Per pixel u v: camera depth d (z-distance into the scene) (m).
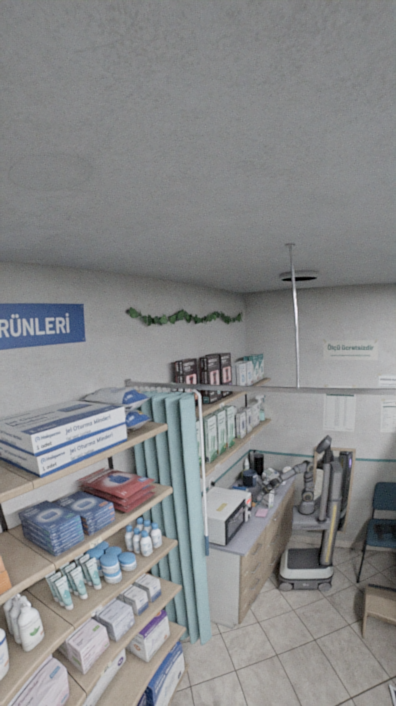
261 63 0.294
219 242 1.220
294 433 3.069
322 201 0.771
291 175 0.625
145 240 1.131
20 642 0.866
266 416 3.204
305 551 2.601
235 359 3.015
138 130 0.441
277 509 2.559
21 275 1.222
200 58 0.287
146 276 1.916
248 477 2.844
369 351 2.641
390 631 1.814
